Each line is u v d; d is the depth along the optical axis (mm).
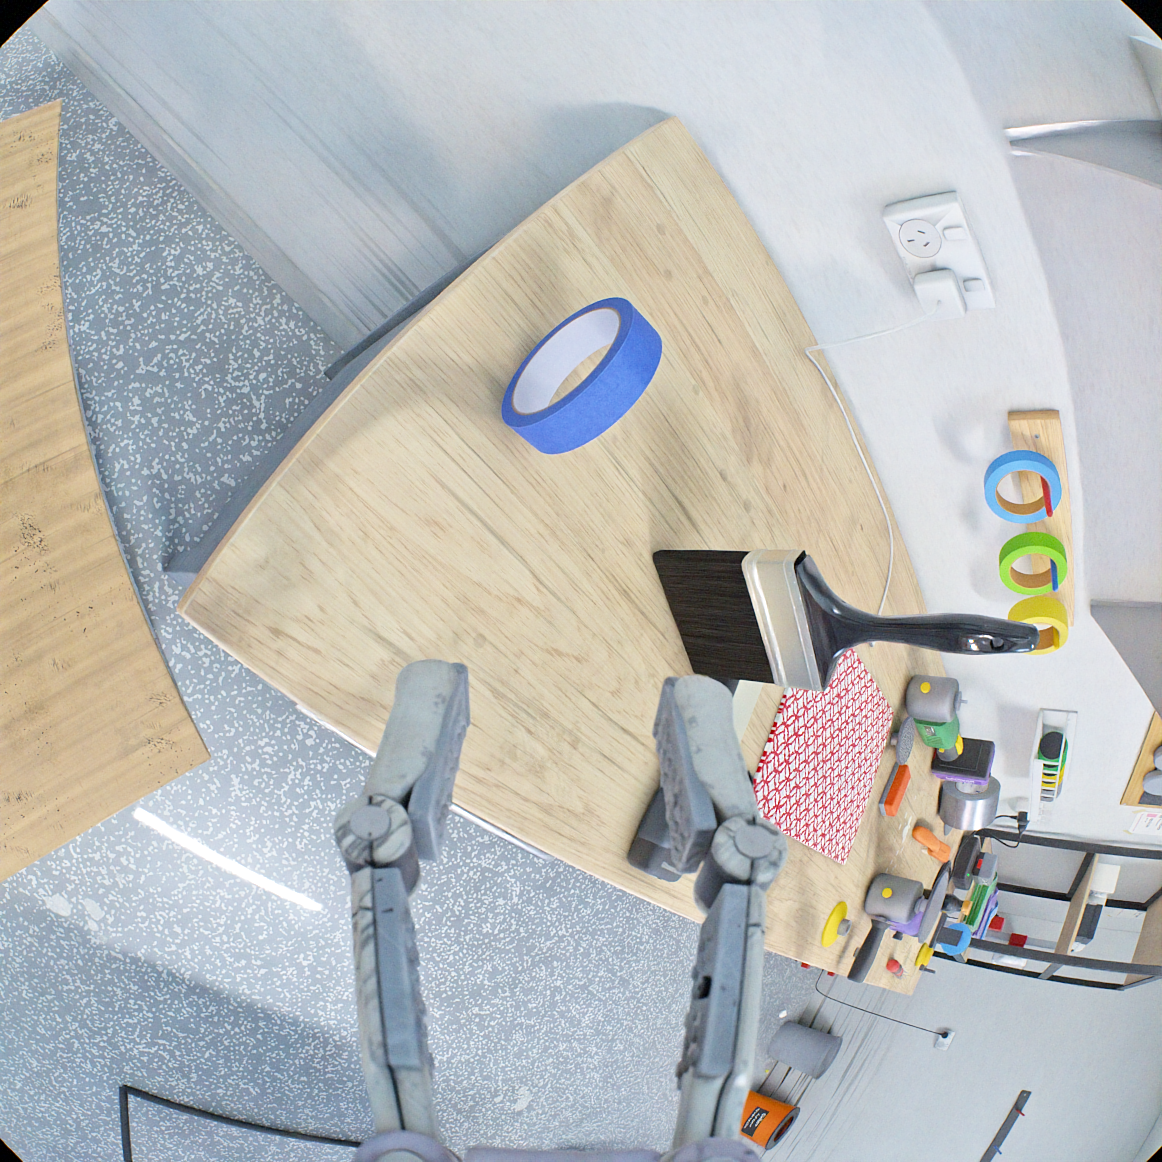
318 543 287
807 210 517
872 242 509
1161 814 996
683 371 471
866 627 348
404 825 83
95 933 773
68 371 288
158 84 593
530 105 535
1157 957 1022
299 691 282
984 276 436
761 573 379
